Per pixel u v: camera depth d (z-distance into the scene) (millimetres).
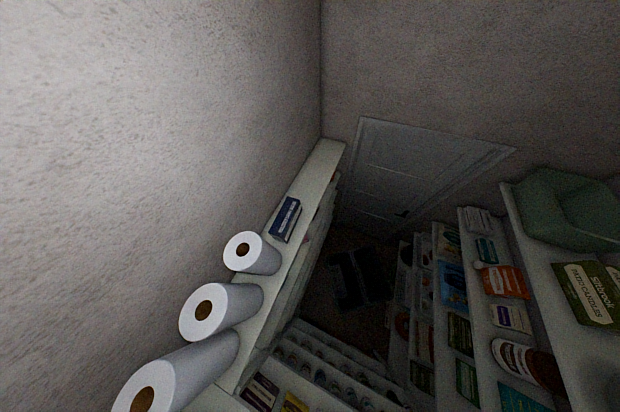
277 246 710
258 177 590
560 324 546
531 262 660
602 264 547
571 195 782
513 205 817
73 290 236
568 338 525
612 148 629
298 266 967
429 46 599
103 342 293
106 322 287
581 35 464
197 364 355
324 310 1982
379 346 1789
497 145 771
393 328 1566
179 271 398
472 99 674
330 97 908
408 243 2044
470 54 576
